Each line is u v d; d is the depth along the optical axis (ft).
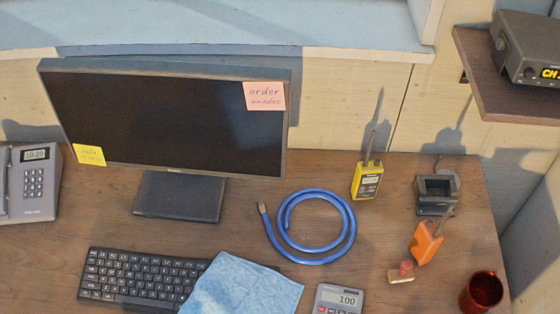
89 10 3.354
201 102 2.893
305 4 3.401
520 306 4.585
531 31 2.573
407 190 3.851
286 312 3.178
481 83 2.655
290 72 2.748
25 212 3.520
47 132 3.991
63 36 3.160
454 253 3.498
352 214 3.657
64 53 3.143
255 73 2.730
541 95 2.624
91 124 3.150
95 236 3.514
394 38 3.188
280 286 3.262
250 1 3.409
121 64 2.768
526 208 4.675
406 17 3.354
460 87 3.475
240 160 3.317
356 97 3.604
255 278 3.249
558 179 4.040
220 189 3.762
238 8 3.351
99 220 3.602
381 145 4.046
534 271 4.376
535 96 2.614
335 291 3.243
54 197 3.605
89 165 3.927
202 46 3.115
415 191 3.765
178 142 3.222
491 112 2.511
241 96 2.823
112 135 3.226
